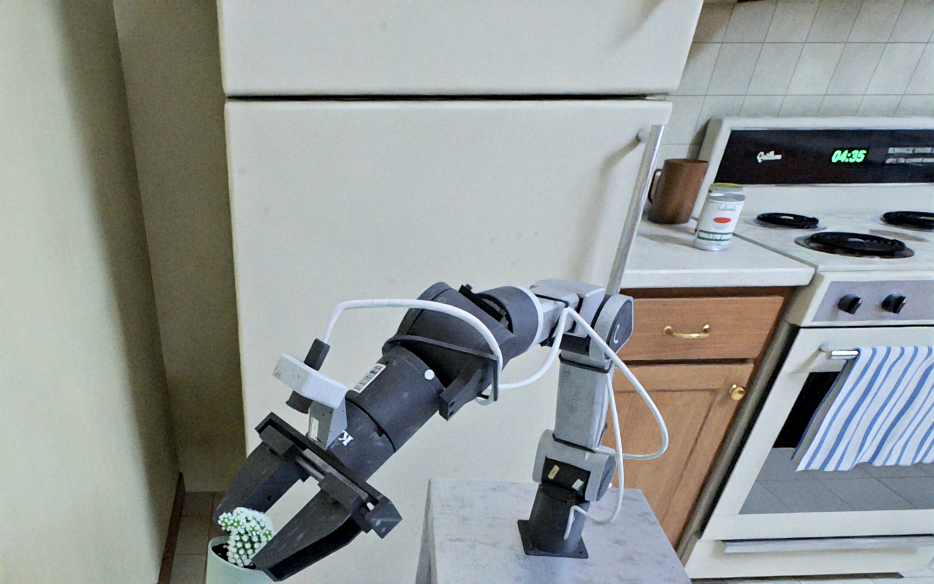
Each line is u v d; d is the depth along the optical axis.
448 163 1.144
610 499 1.077
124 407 1.546
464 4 1.011
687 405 1.631
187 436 2.292
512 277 1.270
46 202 1.050
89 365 1.265
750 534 1.843
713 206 1.495
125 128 1.654
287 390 1.395
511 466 1.541
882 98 1.750
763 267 1.420
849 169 1.785
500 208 1.193
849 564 1.949
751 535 1.845
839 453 1.604
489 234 1.219
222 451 2.335
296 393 0.431
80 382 1.203
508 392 1.422
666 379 1.584
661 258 1.482
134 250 1.716
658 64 1.069
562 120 1.112
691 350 1.540
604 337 0.622
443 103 1.092
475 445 1.501
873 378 1.487
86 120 1.298
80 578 1.166
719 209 1.489
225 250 1.918
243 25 1.014
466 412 1.447
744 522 1.815
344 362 1.362
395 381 0.460
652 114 1.112
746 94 1.731
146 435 1.796
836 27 1.650
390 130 1.109
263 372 1.368
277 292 1.267
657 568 0.933
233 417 2.254
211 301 2.007
